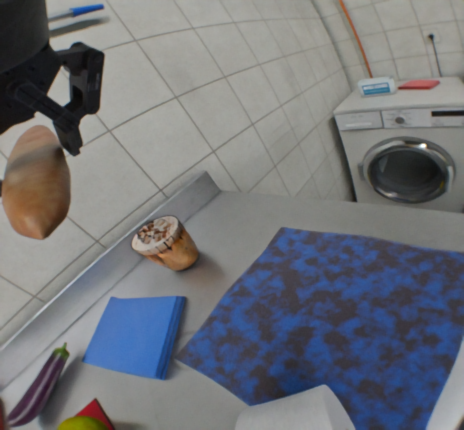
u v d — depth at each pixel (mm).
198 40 543
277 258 356
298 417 92
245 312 295
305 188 1004
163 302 344
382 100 866
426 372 136
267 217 456
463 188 821
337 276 284
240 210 515
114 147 463
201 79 576
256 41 691
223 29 589
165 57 494
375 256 281
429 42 781
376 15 828
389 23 827
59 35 322
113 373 268
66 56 98
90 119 417
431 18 668
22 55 59
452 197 893
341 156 1251
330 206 405
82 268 446
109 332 324
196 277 394
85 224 444
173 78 522
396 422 108
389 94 893
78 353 323
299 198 463
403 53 927
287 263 340
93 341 316
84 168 428
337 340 212
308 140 978
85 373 279
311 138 995
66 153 399
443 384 117
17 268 353
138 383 243
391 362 163
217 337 275
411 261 247
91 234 455
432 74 917
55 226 99
